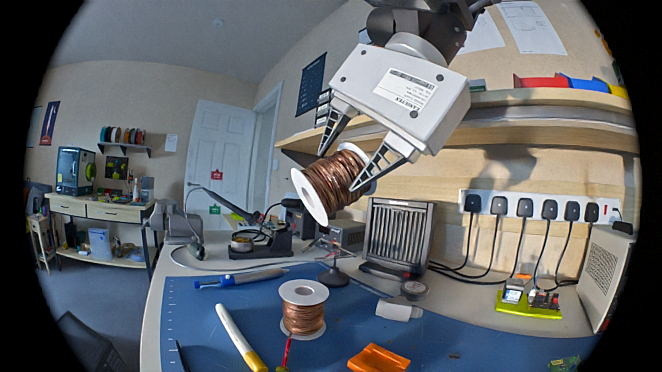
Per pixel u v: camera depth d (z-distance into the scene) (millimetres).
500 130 286
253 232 671
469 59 439
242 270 362
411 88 122
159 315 143
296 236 678
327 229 544
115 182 1166
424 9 81
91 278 541
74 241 494
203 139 1769
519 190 324
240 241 441
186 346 116
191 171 1698
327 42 1091
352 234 539
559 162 242
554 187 240
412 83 122
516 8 219
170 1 578
